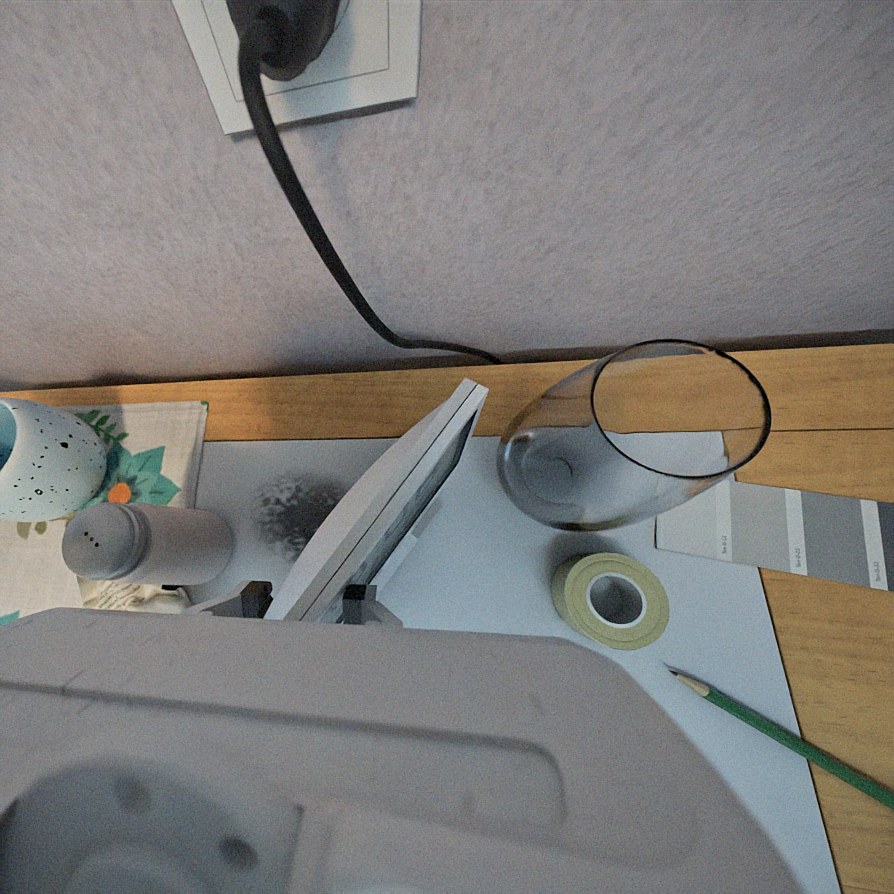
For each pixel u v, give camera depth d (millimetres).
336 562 131
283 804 56
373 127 152
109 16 124
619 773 59
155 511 194
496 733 70
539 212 185
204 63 128
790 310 245
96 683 90
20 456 228
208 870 54
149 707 85
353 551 130
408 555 243
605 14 118
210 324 289
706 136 150
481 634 103
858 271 212
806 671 190
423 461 134
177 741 58
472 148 158
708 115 143
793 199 173
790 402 224
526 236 199
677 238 196
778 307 243
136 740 58
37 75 140
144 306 271
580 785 59
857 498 205
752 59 127
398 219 193
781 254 203
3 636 114
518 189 174
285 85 133
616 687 77
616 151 157
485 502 242
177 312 277
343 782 65
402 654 95
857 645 189
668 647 203
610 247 204
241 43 80
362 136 156
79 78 140
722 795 52
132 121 154
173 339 312
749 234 192
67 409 328
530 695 79
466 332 285
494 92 139
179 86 142
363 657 95
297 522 263
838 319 252
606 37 123
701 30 121
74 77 140
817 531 204
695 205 178
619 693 75
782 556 204
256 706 80
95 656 101
